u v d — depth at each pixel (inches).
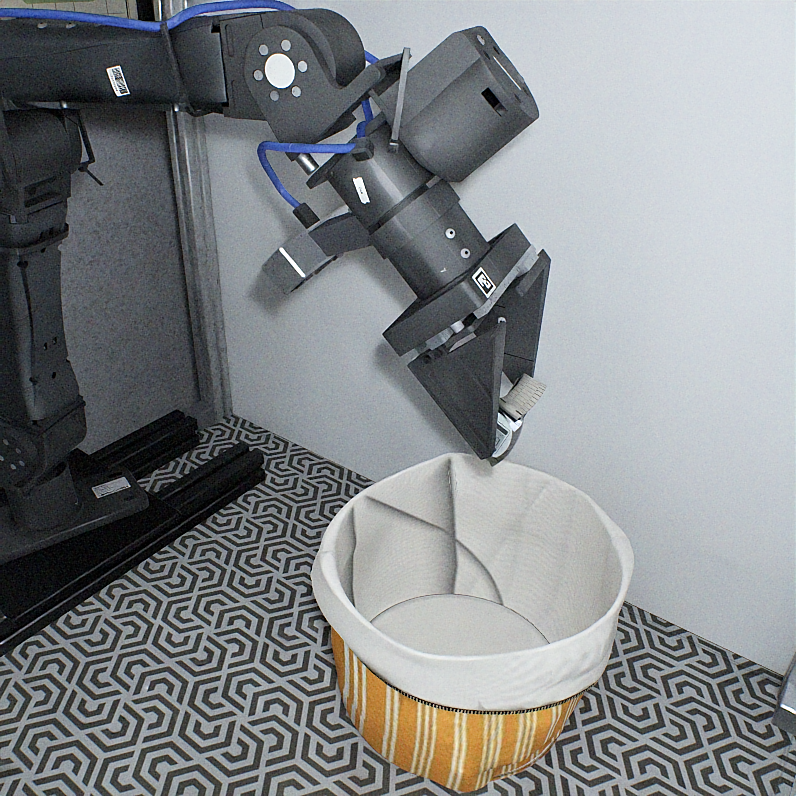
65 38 17.53
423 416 31.02
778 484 22.86
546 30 21.49
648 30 19.84
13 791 21.20
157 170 42.39
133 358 45.53
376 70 15.19
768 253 20.33
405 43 24.43
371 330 30.80
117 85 17.63
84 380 43.17
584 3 20.54
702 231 21.17
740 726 23.78
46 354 24.08
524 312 19.91
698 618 26.74
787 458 22.35
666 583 26.98
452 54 14.98
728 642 26.37
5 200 20.34
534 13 21.49
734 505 24.06
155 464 34.77
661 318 23.00
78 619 26.97
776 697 24.77
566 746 23.08
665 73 20.03
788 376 21.35
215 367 37.19
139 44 16.98
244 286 34.62
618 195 22.23
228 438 37.50
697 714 24.16
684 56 19.57
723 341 22.10
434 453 31.52
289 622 27.20
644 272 22.73
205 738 22.98
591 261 23.64
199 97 17.08
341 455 35.38
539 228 24.28
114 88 17.70
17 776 21.61
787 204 19.53
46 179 21.20
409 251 17.32
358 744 22.98
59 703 23.86
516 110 15.27
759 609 25.05
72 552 27.45
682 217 21.35
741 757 22.81
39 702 23.86
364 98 16.23
